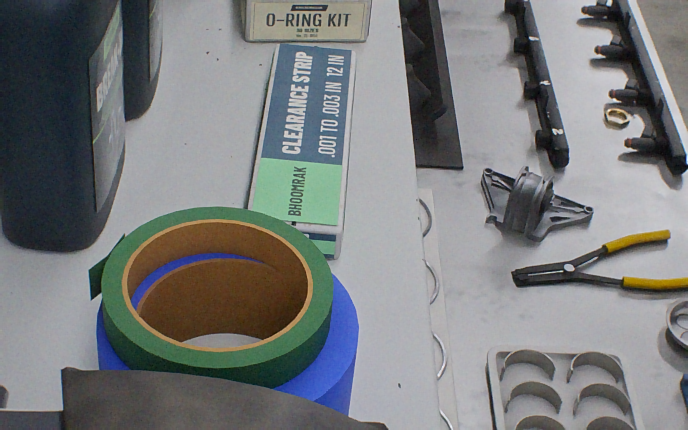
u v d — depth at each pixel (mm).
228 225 564
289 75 735
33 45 550
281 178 661
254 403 443
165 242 558
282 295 576
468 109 1668
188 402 441
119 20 623
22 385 565
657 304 1408
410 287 639
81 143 593
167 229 556
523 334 1354
